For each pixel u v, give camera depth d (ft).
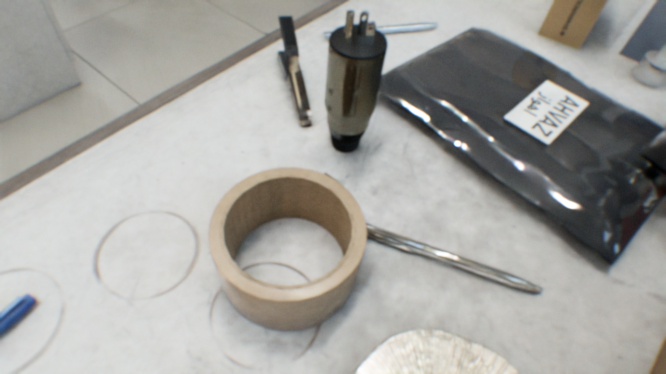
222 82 1.311
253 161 1.117
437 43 1.505
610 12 1.719
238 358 0.807
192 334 0.831
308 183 0.897
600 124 1.132
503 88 1.198
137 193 1.034
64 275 0.892
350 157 1.143
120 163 1.090
